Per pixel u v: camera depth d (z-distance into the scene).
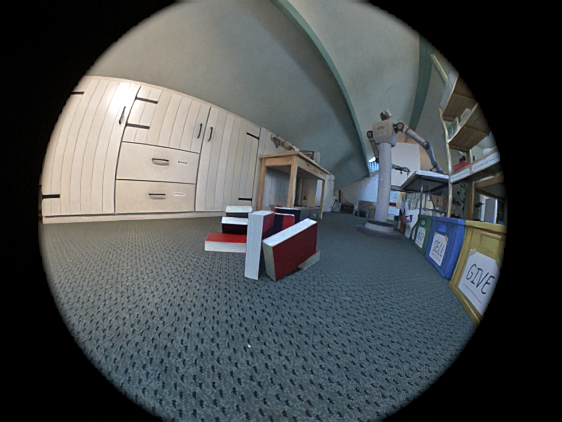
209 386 0.092
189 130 1.013
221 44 0.567
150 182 0.865
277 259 0.392
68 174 0.304
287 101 1.365
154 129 0.782
